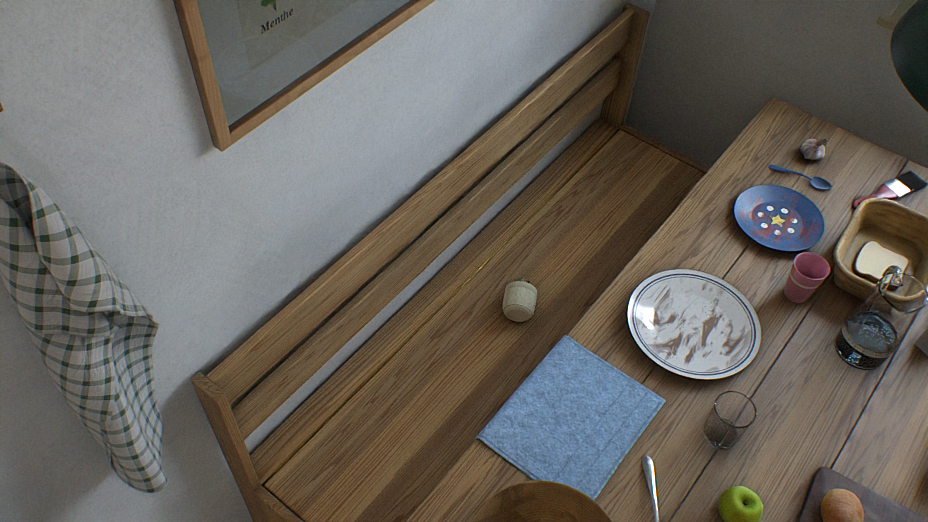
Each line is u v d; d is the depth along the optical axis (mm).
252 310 1584
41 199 948
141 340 1333
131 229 1216
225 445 1680
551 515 1431
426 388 1965
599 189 2371
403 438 1884
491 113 1970
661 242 1878
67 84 1003
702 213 1934
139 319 1284
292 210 1519
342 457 1853
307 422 1905
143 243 1251
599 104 2533
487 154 1952
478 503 1494
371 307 1878
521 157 2127
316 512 1775
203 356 1532
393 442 1878
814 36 2214
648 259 1847
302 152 1452
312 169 1503
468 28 1684
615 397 1629
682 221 1918
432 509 1486
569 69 2081
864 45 2142
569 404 1618
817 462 1555
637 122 2803
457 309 2106
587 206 2330
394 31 1485
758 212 1929
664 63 2582
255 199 1414
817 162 2044
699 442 1576
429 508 1487
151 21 1054
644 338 1698
